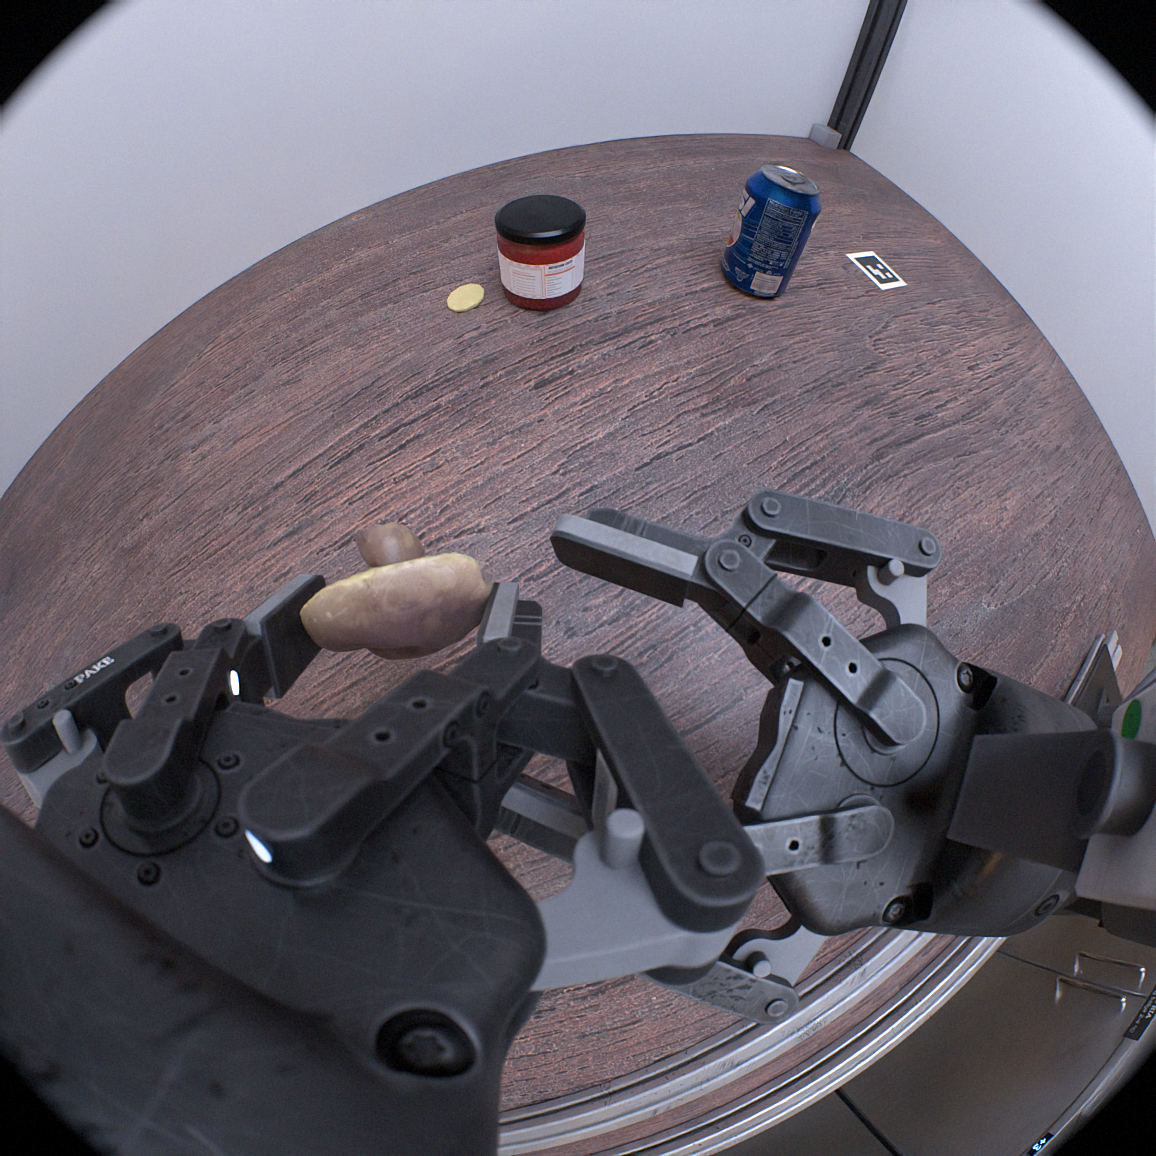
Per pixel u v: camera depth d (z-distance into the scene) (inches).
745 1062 7.18
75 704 2.23
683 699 10.83
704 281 14.43
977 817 2.55
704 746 10.55
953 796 3.39
